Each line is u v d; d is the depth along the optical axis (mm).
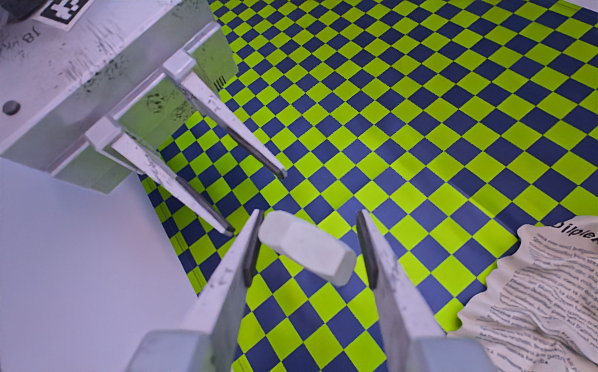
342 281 96
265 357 203
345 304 205
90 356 234
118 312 245
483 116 241
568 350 165
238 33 369
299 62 320
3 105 106
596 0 263
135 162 113
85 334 243
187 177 288
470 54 270
